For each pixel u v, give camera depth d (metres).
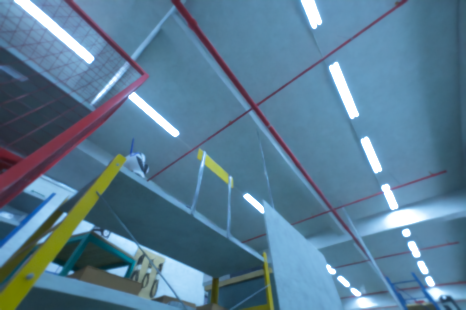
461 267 7.661
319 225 6.043
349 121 3.713
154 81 3.258
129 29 2.385
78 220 0.578
